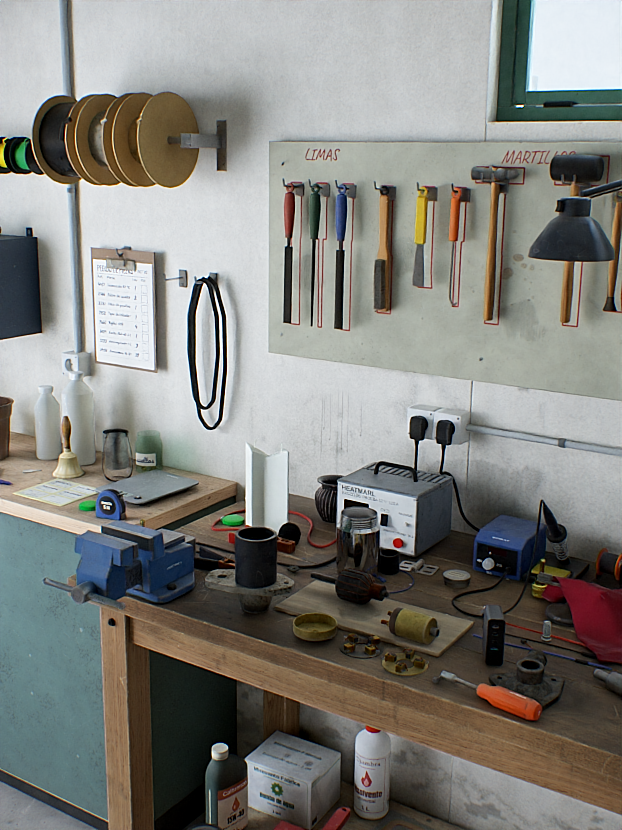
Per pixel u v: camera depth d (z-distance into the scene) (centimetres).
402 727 173.1
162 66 254.5
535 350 212.0
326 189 231.7
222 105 246.8
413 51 217.0
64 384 296.7
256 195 246.5
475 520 231.0
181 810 268.3
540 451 219.0
